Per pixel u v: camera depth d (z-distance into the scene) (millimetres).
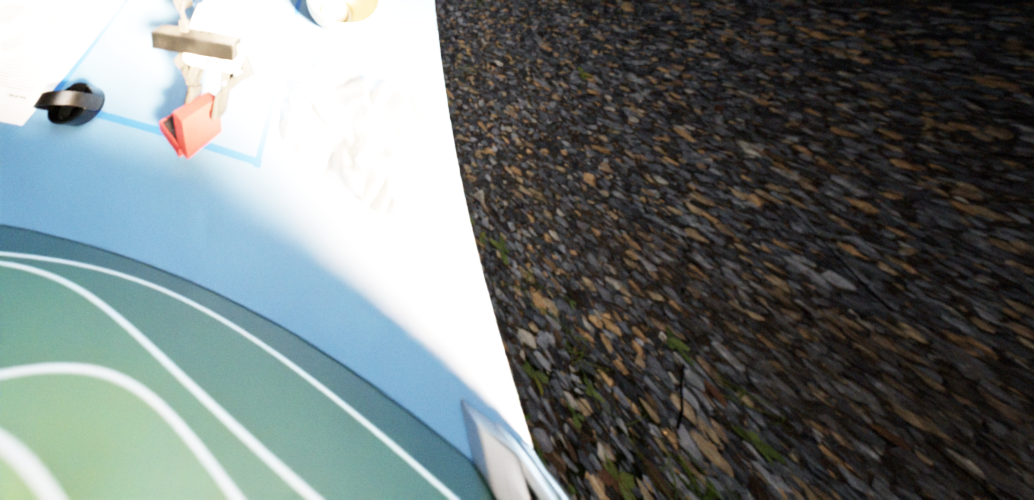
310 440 264
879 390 1002
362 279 387
